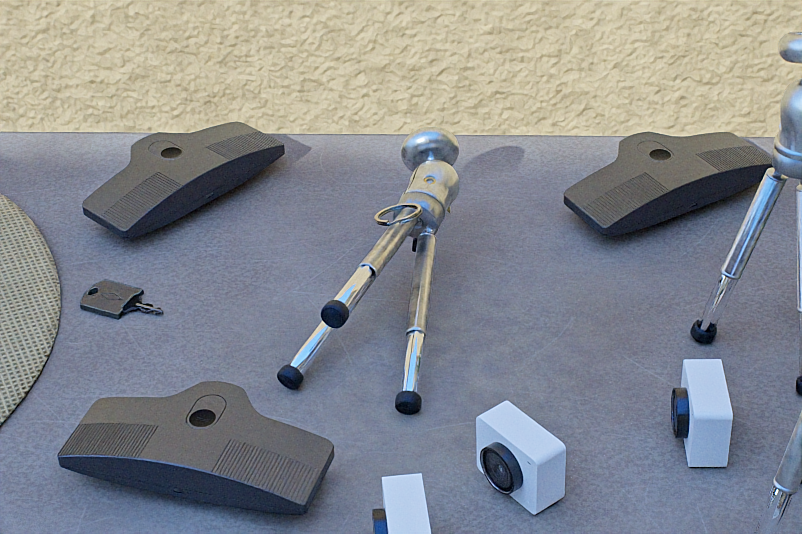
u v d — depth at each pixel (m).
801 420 0.745
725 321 0.960
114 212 1.041
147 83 1.261
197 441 0.837
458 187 0.996
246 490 0.817
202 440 0.838
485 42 1.215
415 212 0.943
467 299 0.989
